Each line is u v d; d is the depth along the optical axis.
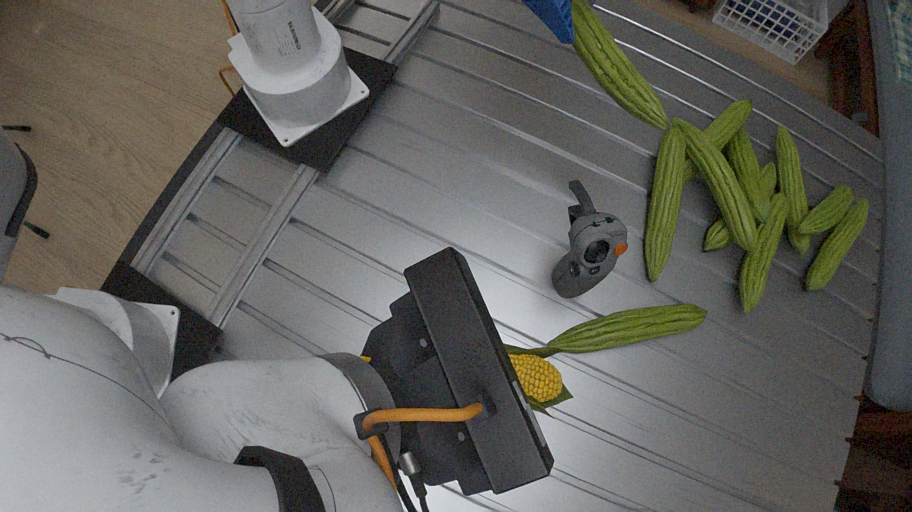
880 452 0.870
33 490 0.061
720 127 0.530
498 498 0.428
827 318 0.495
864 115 1.127
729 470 0.435
